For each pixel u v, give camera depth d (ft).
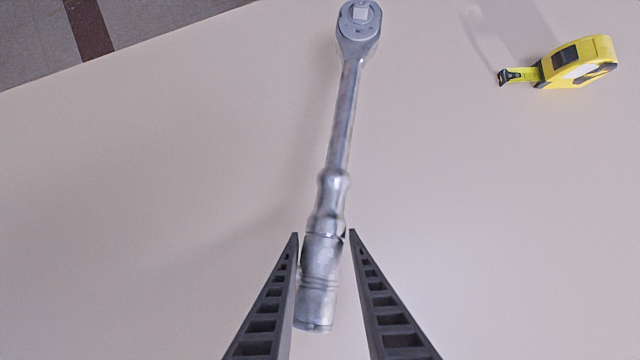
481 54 0.961
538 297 0.803
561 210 0.852
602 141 0.894
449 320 0.793
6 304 0.814
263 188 0.875
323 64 0.960
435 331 0.788
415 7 1.002
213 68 0.961
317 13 1.001
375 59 0.961
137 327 0.798
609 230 0.838
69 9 4.277
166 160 0.896
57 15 4.258
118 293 0.817
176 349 0.785
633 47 0.961
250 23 0.995
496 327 0.788
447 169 0.881
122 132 0.917
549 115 0.914
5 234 0.854
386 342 0.328
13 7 4.295
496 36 0.975
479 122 0.912
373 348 0.319
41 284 0.824
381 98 0.932
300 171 0.885
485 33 0.977
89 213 0.865
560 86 0.913
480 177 0.875
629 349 0.773
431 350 0.296
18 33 4.201
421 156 0.890
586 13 0.990
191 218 0.858
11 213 0.867
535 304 0.799
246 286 0.817
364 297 0.382
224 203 0.867
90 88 0.950
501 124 0.909
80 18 4.243
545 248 0.830
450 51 0.965
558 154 0.887
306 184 0.876
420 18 0.992
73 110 0.935
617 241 0.832
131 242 0.846
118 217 0.861
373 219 0.852
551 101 0.924
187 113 0.928
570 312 0.794
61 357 0.784
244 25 0.994
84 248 0.844
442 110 0.921
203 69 0.960
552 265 0.820
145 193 0.876
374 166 0.885
